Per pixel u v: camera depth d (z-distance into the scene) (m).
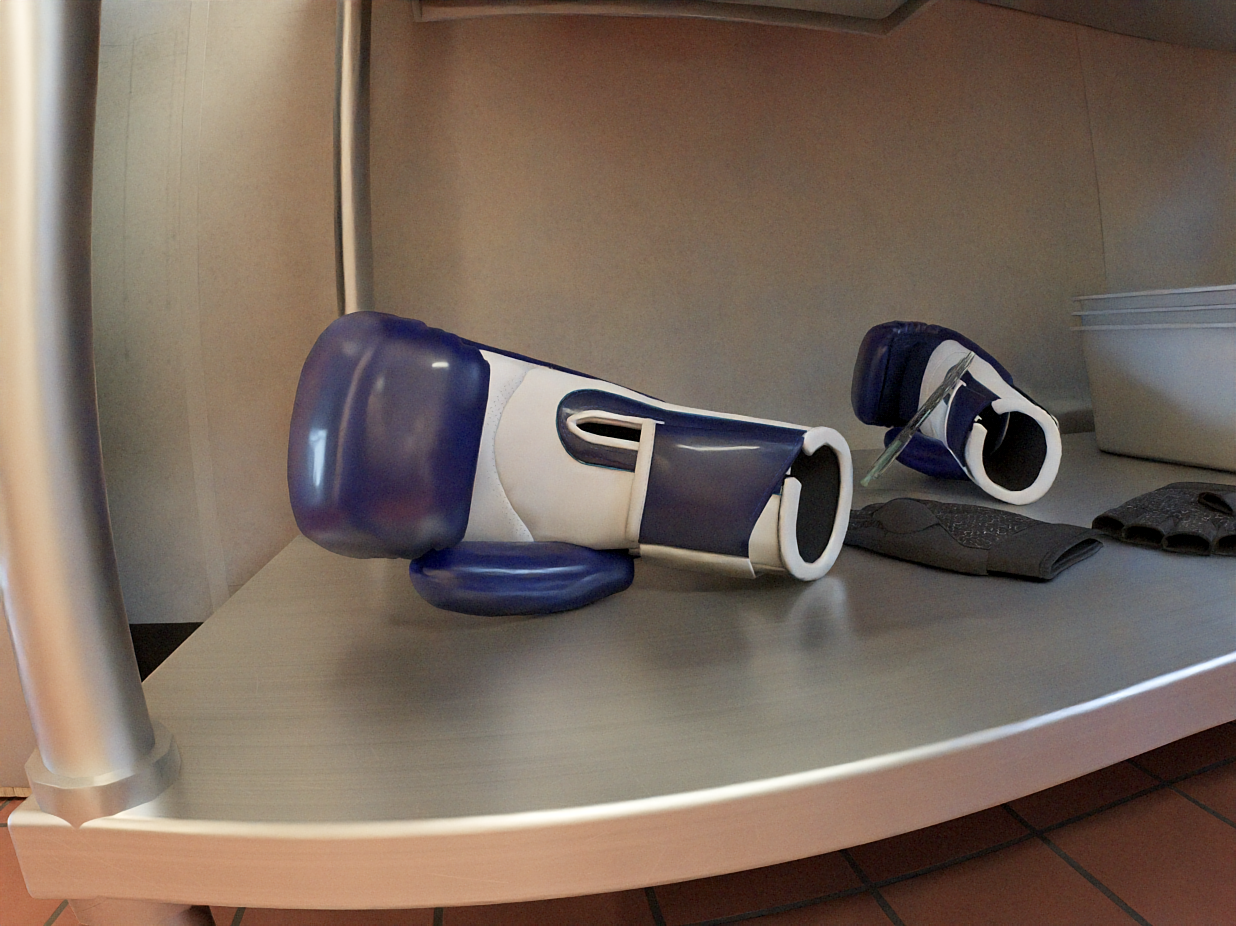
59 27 0.149
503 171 0.799
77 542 0.167
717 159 0.831
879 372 0.639
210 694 0.252
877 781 0.192
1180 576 0.301
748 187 0.840
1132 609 0.272
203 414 0.781
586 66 0.796
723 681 0.255
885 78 0.847
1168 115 0.917
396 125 0.775
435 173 0.789
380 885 0.175
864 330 0.881
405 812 0.180
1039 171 0.893
